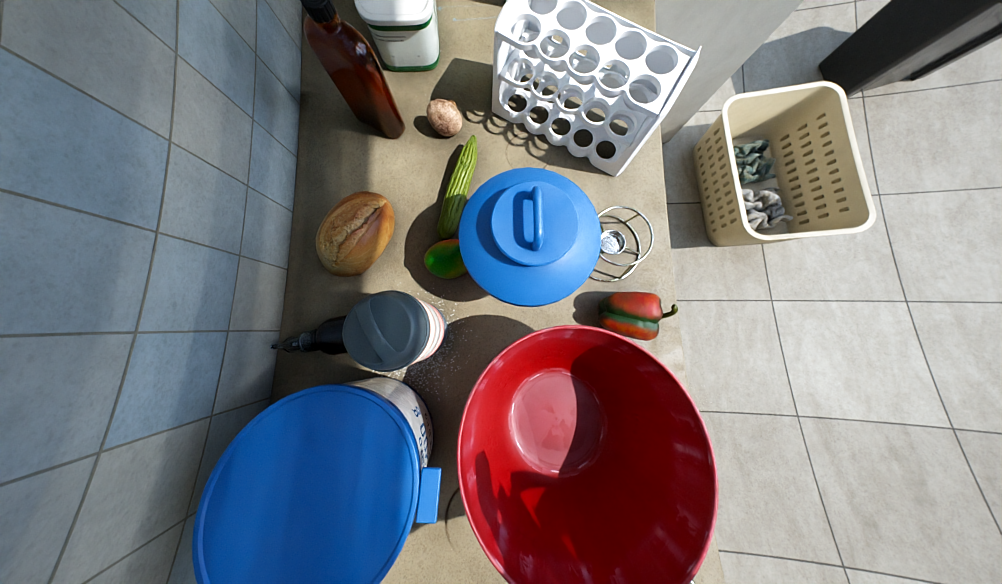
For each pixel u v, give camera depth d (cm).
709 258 150.6
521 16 47.0
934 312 147.7
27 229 28.6
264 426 36.2
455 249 49.3
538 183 38.3
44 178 29.6
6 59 28.7
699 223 153.5
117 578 35.6
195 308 40.2
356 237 49.6
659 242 58.0
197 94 41.9
